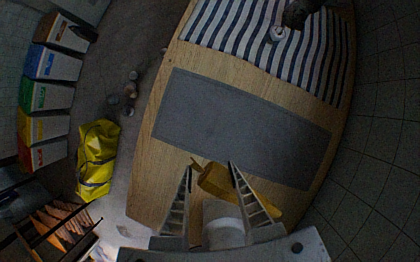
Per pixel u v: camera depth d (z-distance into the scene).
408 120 0.103
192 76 0.338
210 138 0.353
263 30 0.310
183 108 0.348
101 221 1.396
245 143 0.349
